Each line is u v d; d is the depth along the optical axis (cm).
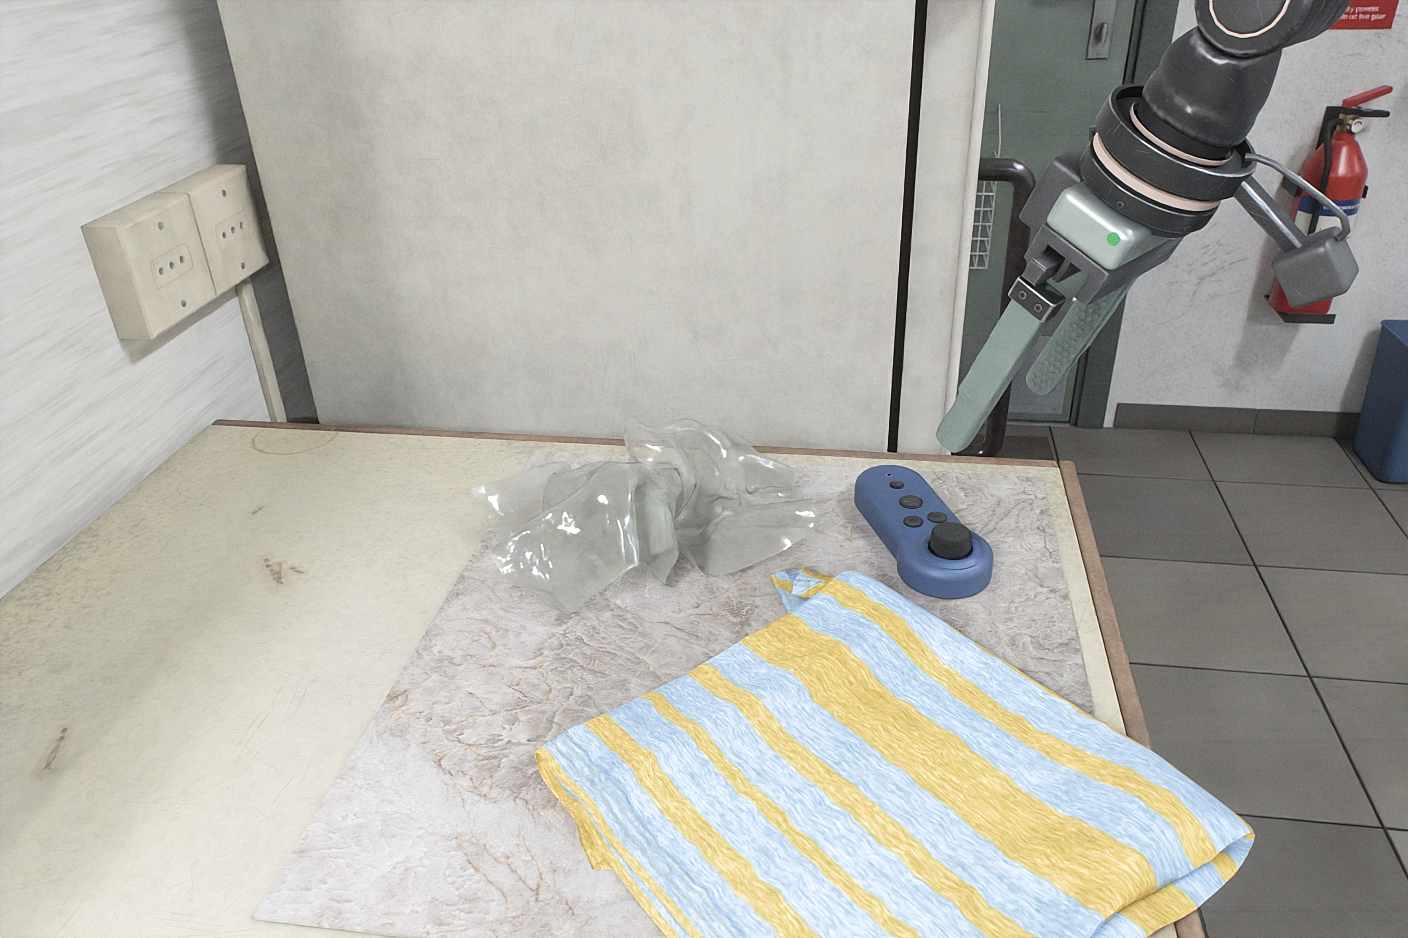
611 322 88.4
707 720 53.5
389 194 85.6
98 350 76.1
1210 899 147.8
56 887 47.9
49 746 55.6
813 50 75.3
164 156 82.0
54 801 52.3
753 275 84.5
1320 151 220.1
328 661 60.9
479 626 62.9
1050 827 47.7
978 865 46.3
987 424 95.8
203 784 53.0
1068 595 64.4
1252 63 42.2
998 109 233.4
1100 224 46.2
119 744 55.6
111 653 62.1
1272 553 218.5
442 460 81.0
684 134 79.7
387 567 68.9
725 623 62.6
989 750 52.3
